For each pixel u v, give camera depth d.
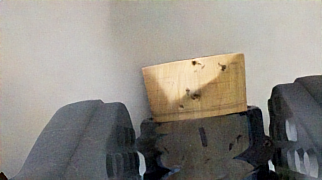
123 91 0.083
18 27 0.082
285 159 0.058
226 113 0.058
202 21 0.085
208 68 0.057
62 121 0.057
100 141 0.051
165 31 0.084
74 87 0.083
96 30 0.083
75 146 0.050
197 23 0.085
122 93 0.083
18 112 0.082
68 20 0.083
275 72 0.086
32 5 0.082
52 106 0.082
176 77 0.057
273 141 0.067
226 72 0.058
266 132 0.086
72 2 0.083
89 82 0.083
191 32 0.084
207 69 0.057
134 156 0.068
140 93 0.084
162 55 0.084
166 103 0.059
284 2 0.086
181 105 0.058
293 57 0.086
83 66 0.083
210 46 0.085
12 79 0.082
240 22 0.085
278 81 0.086
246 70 0.085
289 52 0.086
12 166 0.082
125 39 0.083
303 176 0.050
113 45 0.083
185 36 0.084
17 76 0.082
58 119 0.059
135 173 0.069
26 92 0.082
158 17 0.084
